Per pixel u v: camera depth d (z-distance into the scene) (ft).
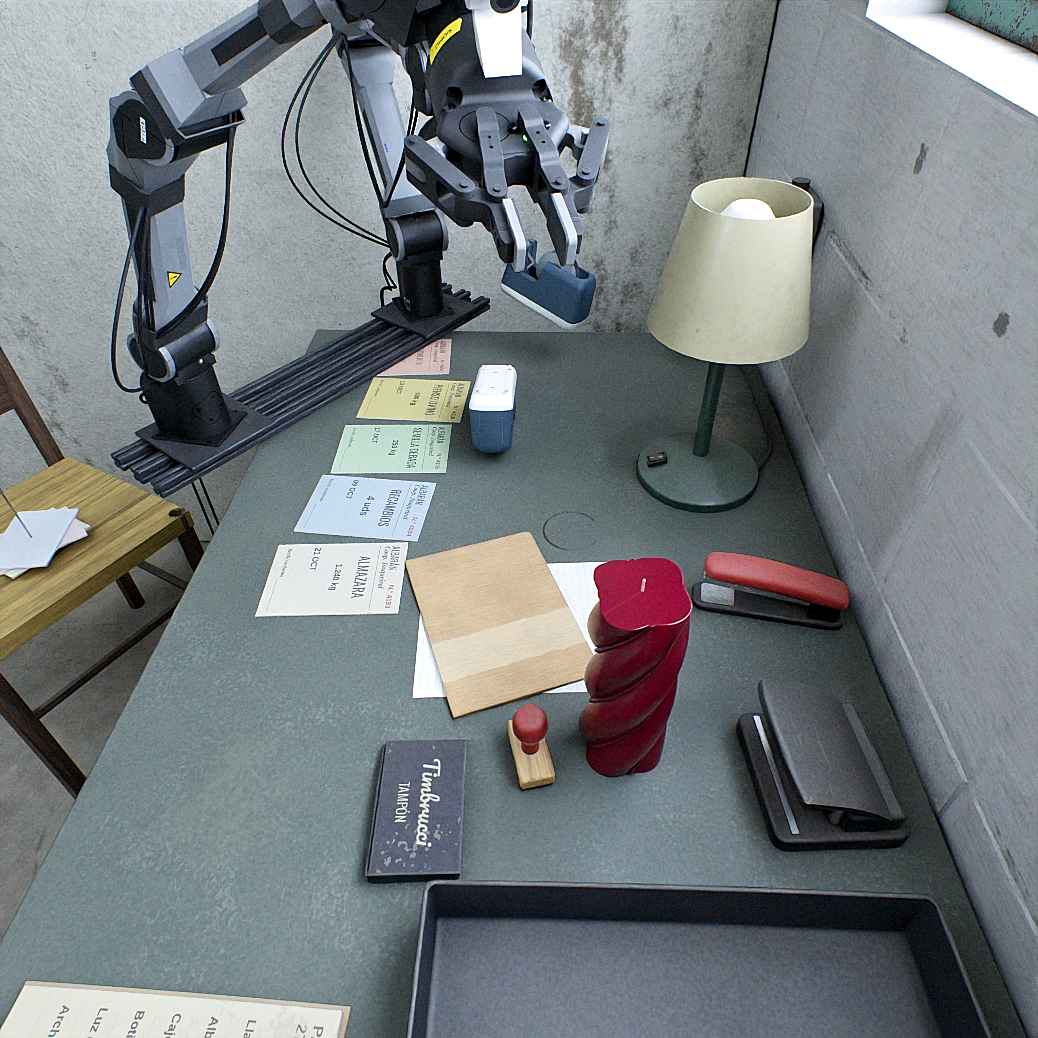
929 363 2.146
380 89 3.569
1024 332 1.723
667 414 3.375
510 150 1.451
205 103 2.060
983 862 1.858
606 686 1.807
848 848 1.903
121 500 4.524
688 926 1.766
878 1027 1.625
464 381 3.600
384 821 1.917
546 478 3.041
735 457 3.014
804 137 3.247
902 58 2.372
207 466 3.081
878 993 1.671
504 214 1.382
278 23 1.800
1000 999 1.677
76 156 4.280
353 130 4.112
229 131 2.250
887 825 1.867
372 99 3.558
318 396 3.400
